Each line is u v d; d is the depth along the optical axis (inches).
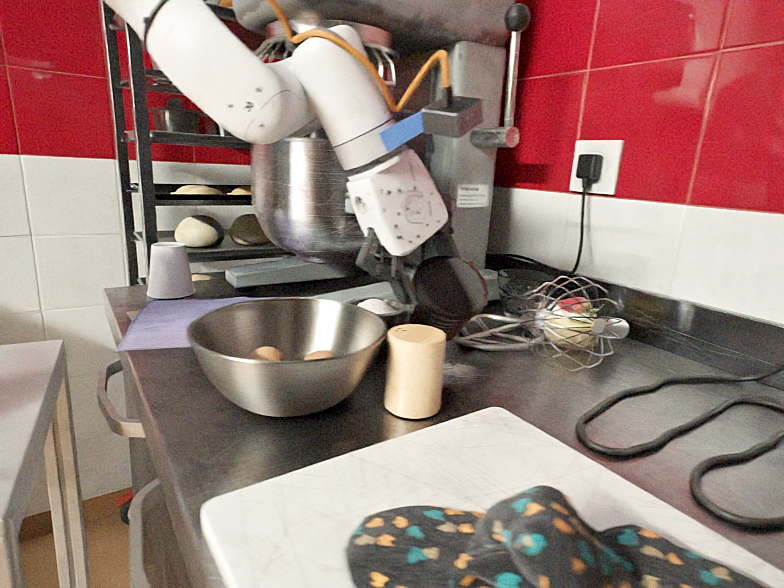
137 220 56.01
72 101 50.44
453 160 33.95
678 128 28.62
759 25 25.13
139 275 57.45
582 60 33.19
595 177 32.09
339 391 19.02
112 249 55.37
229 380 17.93
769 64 24.93
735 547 13.62
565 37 34.11
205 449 17.62
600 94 32.36
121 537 58.71
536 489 11.69
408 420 20.22
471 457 16.90
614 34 31.25
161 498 22.91
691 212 28.47
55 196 51.50
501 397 22.63
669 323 29.32
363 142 20.94
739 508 16.13
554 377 25.08
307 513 13.90
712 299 28.00
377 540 12.42
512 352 28.09
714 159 27.25
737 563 13.08
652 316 30.11
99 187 53.34
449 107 18.06
